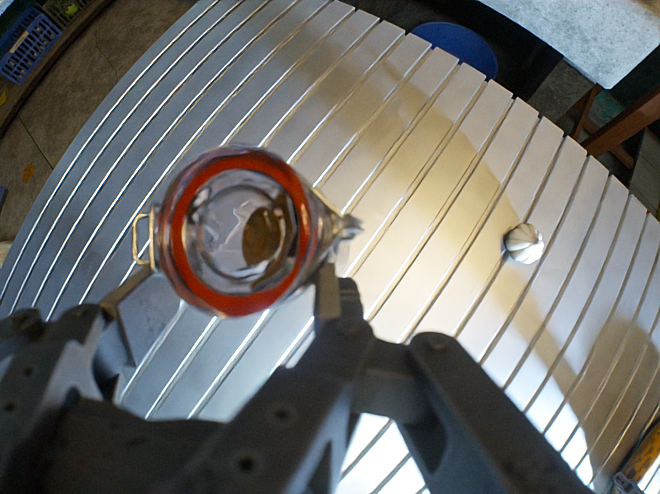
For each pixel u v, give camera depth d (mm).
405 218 424
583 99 1075
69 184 483
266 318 429
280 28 497
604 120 1130
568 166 417
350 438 61
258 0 516
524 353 392
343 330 65
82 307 66
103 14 1516
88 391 51
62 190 483
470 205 420
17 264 475
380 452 375
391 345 70
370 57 471
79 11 1340
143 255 456
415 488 361
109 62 1411
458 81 453
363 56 473
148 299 91
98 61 1426
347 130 452
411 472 367
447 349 60
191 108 493
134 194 464
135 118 491
